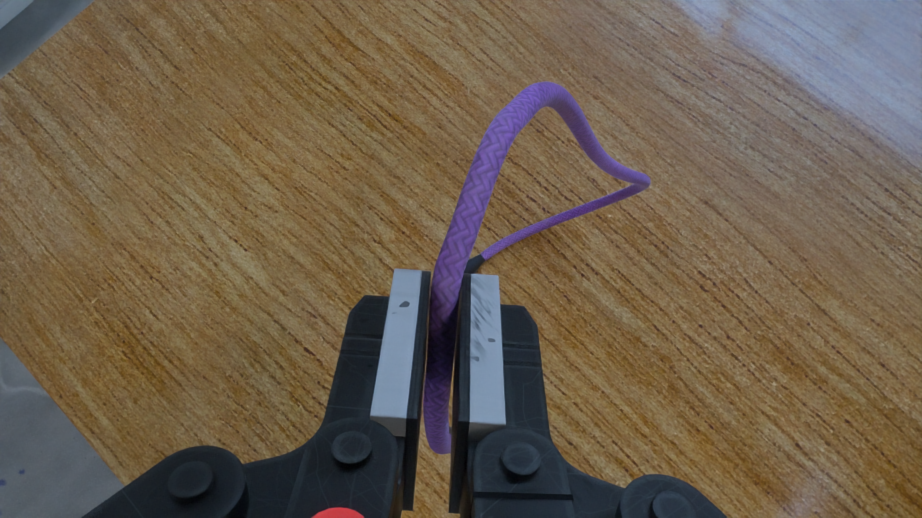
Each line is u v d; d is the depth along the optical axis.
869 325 0.352
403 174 0.393
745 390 0.348
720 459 0.341
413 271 0.117
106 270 0.391
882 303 0.355
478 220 0.113
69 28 0.436
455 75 0.407
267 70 0.418
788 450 0.339
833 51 0.393
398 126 0.401
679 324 0.359
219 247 0.390
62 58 0.431
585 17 0.411
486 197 0.114
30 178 0.410
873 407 0.342
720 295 0.362
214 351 0.374
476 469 0.083
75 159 0.412
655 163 0.384
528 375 0.104
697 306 0.361
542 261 0.374
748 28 0.401
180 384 0.371
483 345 0.103
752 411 0.345
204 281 0.385
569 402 0.353
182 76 0.421
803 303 0.357
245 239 0.390
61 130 0.417
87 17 0.437
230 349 0.374
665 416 0.348
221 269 0.386
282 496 0.084
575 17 0.411
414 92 0.406
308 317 0.375
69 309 0.387
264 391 0.367
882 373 0.346
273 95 0.413
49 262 0.395
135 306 0.385
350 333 0.109
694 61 0.398
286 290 0.380
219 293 0.383
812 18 0.399
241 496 0.078
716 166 0.380
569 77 0.401
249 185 0.399
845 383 0.346
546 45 0.408
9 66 1.293
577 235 0.376
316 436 0.085
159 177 0.404
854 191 0.371
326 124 0.405
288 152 0.402
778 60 0.394
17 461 1.098
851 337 0.351
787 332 0.354
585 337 0.361
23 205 0.406
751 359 0.352
